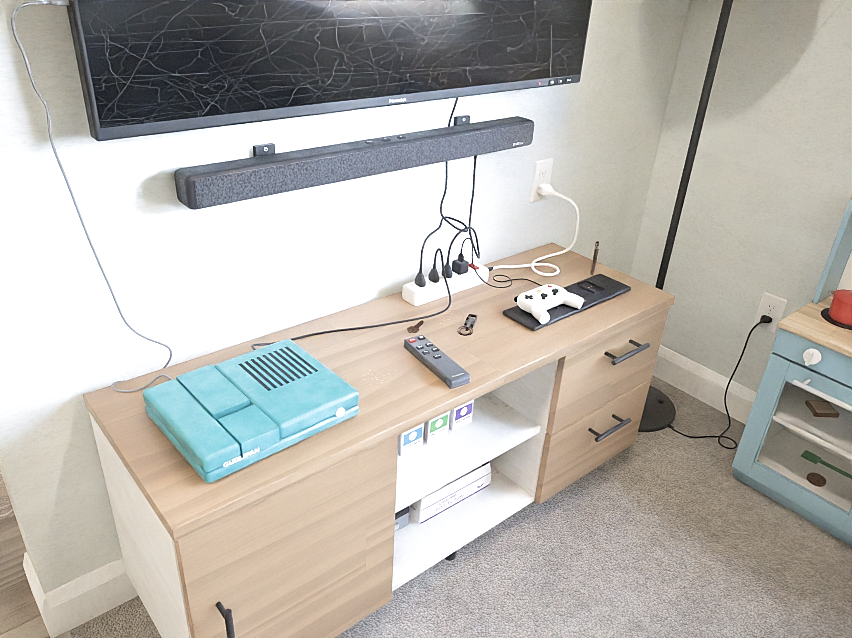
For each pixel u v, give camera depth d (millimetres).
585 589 1589
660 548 1710
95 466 1328
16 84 990
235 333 1412
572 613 1530
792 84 1809
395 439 1223
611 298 1678
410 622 1489
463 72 1410
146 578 1281
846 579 1655
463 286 1667
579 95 1811
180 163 1193
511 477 1753
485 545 1689
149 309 1267
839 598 1605
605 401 1707
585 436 1715
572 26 1563
